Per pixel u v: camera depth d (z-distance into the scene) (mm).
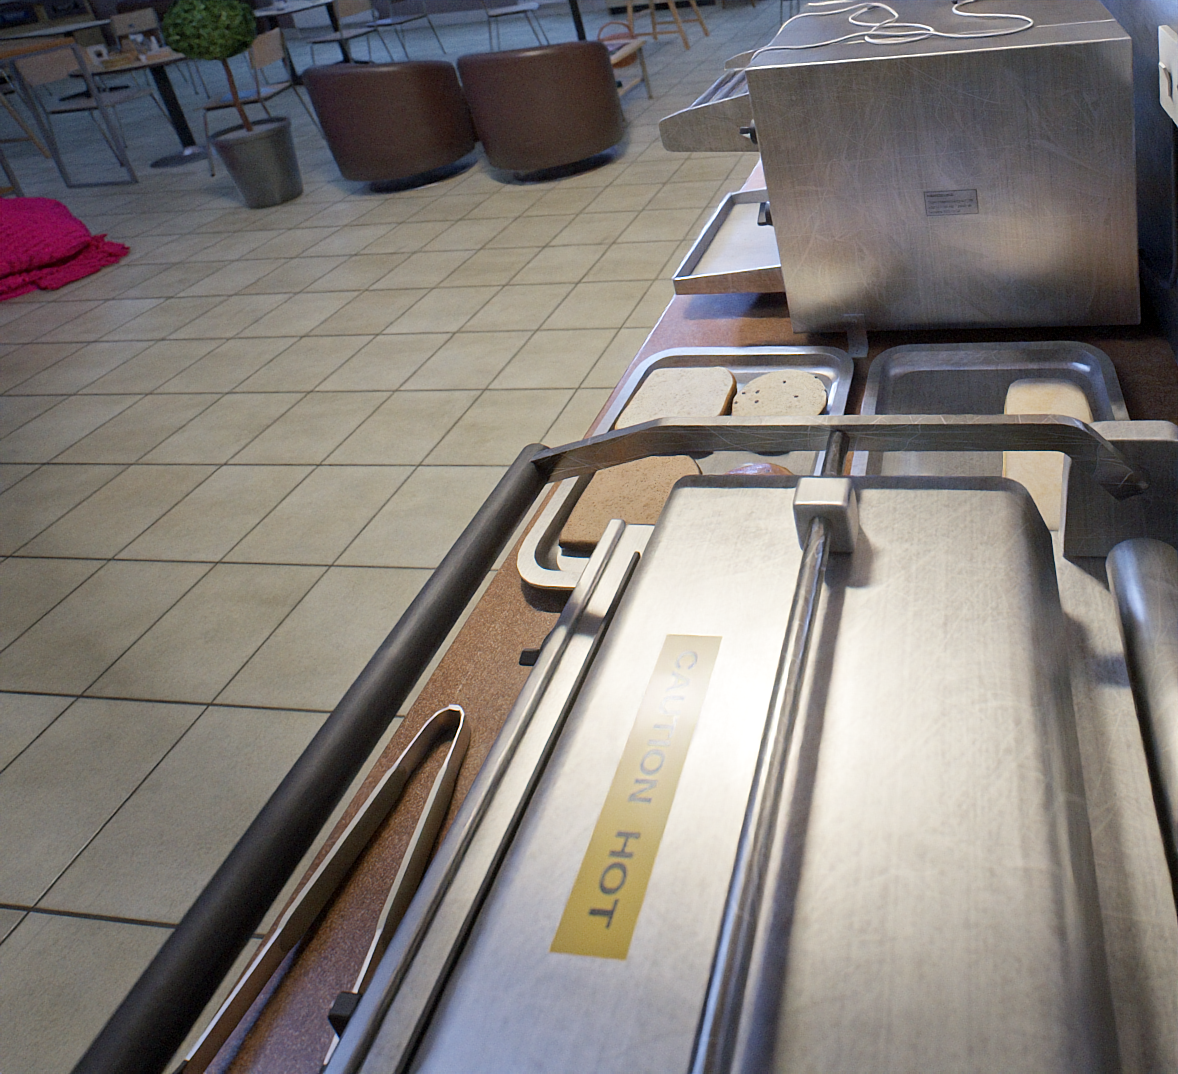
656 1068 251
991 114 833
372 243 3464
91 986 1091
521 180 3991
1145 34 859
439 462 2042
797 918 282
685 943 279
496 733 558
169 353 2747
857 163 871
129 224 4072
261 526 1897
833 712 349
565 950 281
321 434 2211
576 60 3773
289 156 4102
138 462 2187
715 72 5720
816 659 373
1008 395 789
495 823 399
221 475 2093
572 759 343
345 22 9757
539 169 4090
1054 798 314
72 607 1728
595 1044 257
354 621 1609
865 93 844
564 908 293
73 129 6431
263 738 1398
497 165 3873
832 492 427
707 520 462
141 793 1332
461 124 4119
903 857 296
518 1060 256
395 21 7325
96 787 1350
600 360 2399
